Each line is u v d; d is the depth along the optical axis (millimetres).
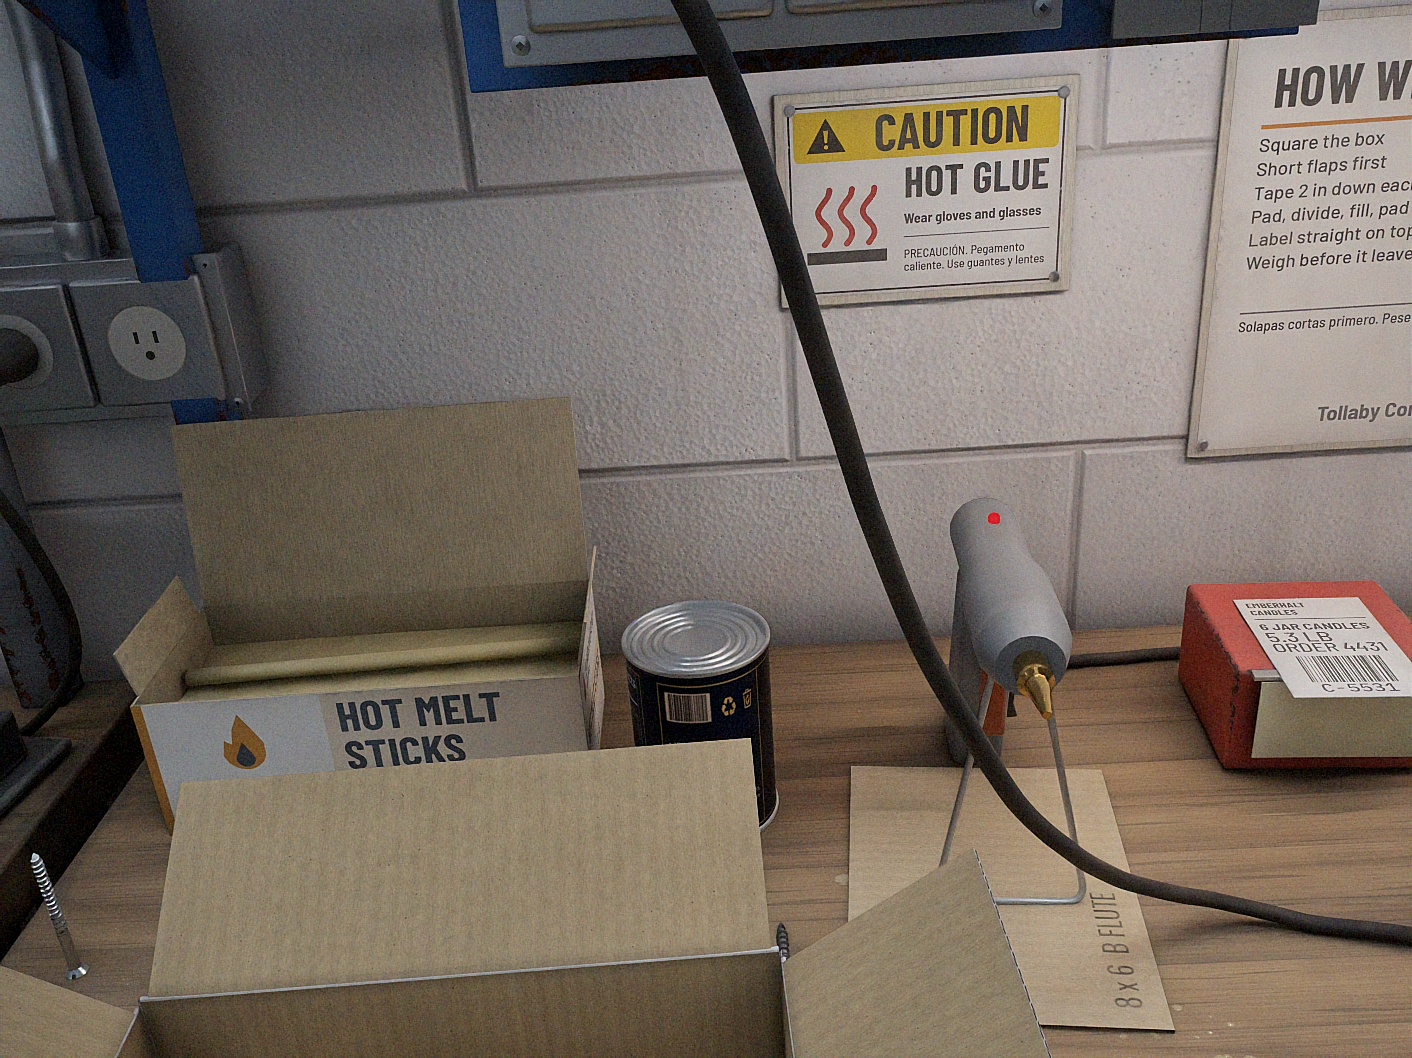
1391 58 771
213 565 838
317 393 879
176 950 503
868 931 474
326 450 817
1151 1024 586
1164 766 768
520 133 803
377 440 816
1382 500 901
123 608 955
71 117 790
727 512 913
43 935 699
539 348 863
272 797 536
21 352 790
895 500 907
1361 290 832
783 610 946
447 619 854
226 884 517
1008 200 811
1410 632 748
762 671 704
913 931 459
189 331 800
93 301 792
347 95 794
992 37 478
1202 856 693
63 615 827
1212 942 634
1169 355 858
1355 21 762
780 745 816
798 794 768
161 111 758
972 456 891
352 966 497
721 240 830
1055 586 934
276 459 819
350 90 793
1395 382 858
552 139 804
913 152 799
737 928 500
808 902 681
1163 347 855
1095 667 875
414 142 806
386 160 811
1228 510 906
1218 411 869
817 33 431
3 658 975
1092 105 790
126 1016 489
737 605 744
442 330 859
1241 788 744
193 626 827
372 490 825
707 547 925
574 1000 501
